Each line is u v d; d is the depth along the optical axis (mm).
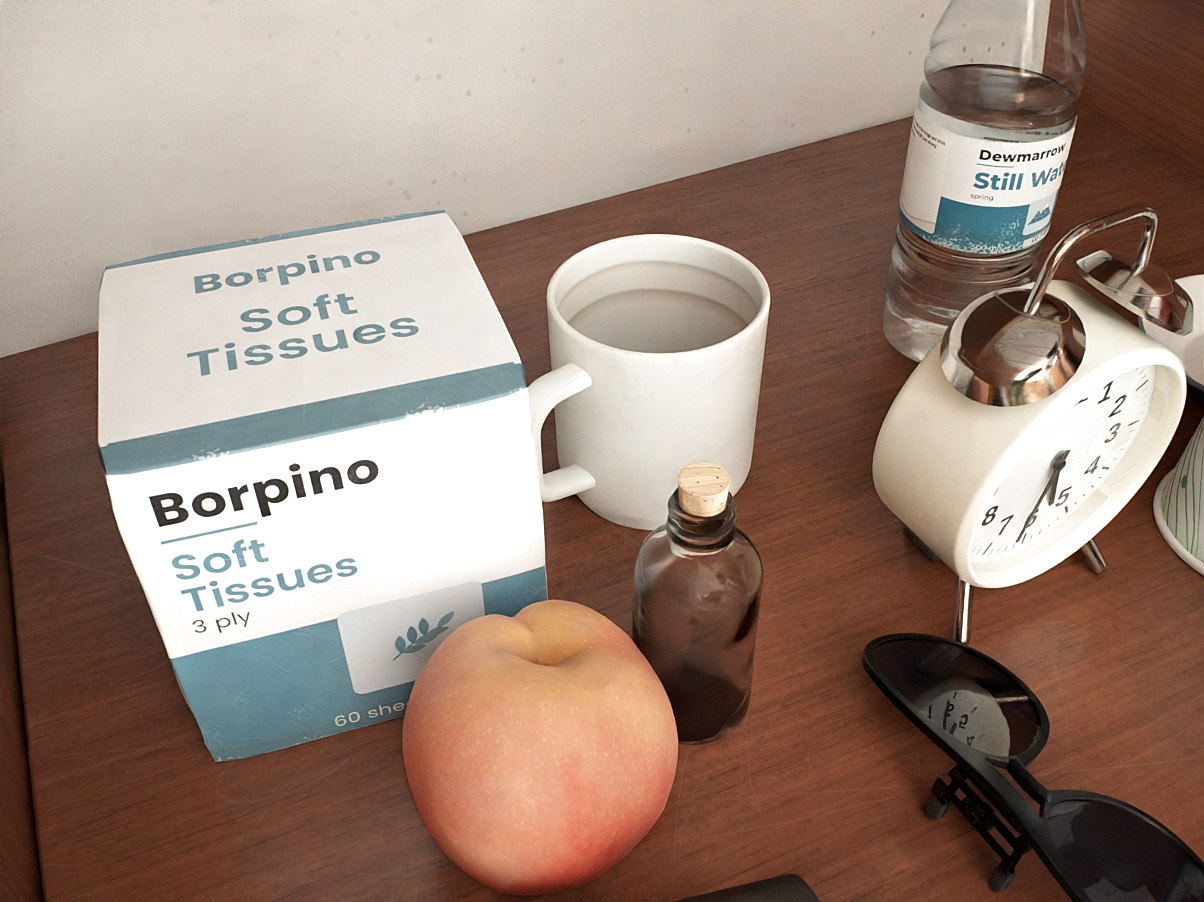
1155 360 358
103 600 435
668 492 437
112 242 560
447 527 344
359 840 359
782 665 408
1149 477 478
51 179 534
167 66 533
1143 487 474
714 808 366
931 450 370
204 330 347
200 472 305
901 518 404
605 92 640
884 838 357
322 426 312
